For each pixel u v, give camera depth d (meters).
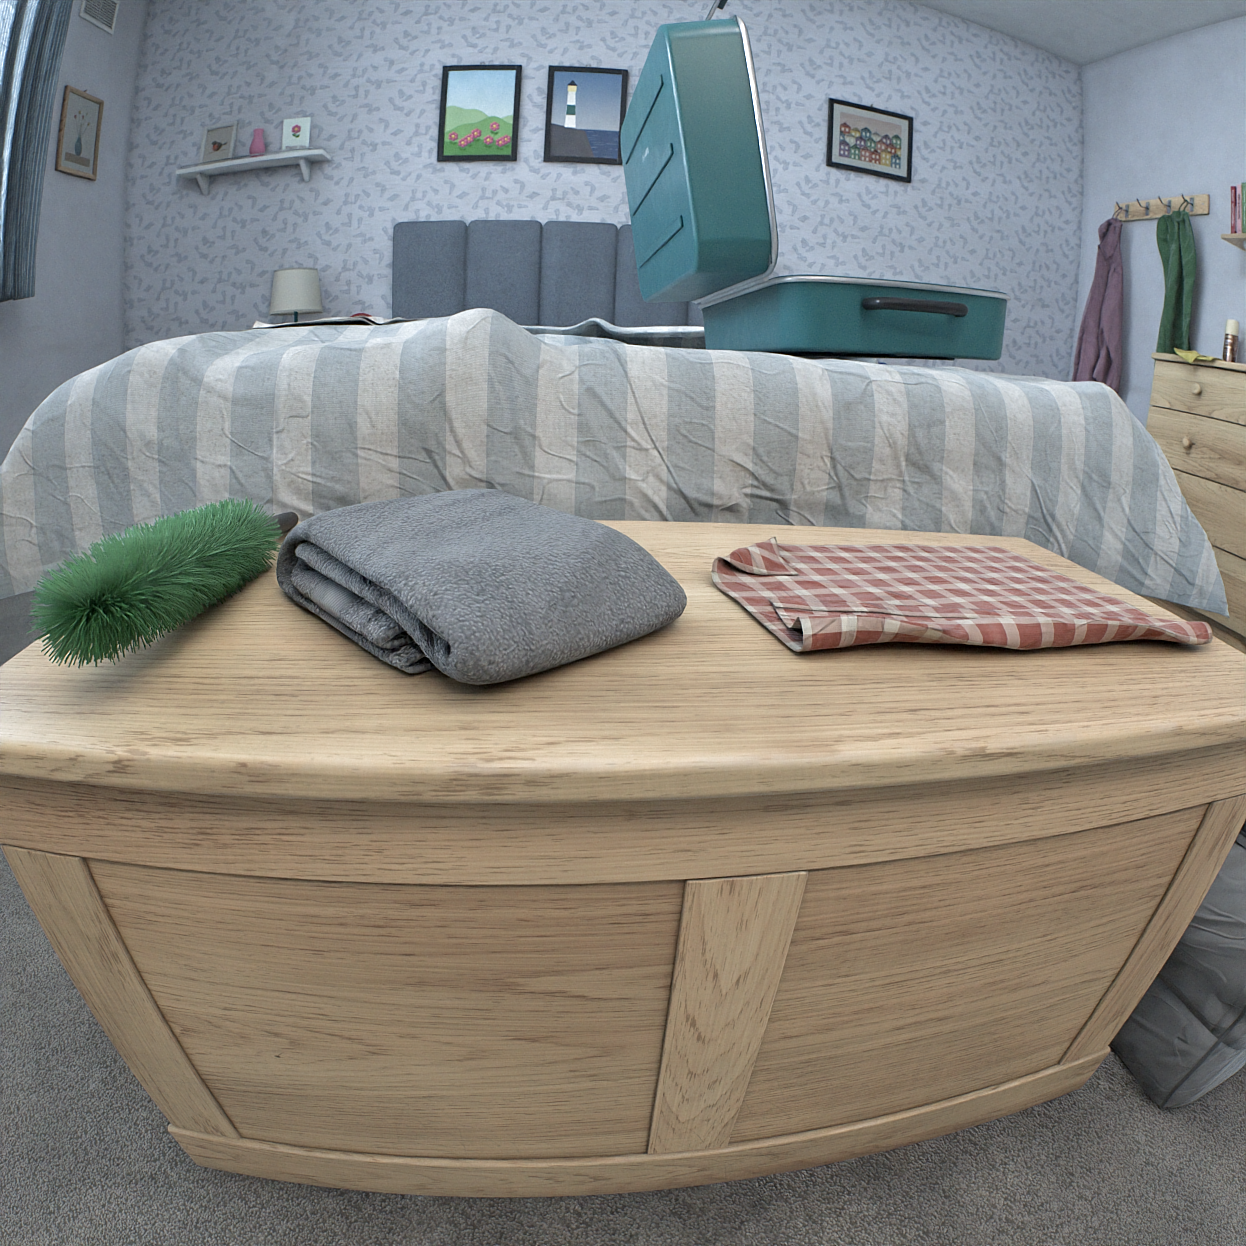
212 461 0.626
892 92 2.204
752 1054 0.389
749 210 0.747
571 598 0.345
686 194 0.749
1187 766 0.344
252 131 2.023
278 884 0.304
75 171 1.645
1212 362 1.521
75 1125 0.403
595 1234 0.419
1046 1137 0.467
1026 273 2.538
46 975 0.553
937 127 2.270
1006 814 0.332
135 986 0.322
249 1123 0.393
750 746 0.283
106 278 2.038
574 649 0.335
